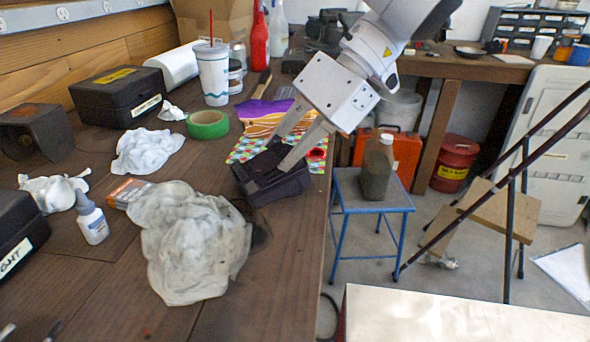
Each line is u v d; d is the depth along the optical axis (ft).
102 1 2.794
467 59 5.154
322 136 1.637
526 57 5.440
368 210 4.056
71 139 2.135
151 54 3.761
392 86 1.701
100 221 1.427
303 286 1.312
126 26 3.269
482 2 6.203
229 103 2.949
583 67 4.821
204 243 1.429
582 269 5.206
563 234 5.901
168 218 1.480
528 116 5.214
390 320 1.523
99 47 2.934
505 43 5.642
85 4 2.616
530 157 3.097
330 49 4.691
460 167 6.401
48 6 2.297
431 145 6.074
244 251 1.407
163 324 1.153
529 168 5.578
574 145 5.286
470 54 5.090
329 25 4.519
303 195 1.827
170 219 1.473
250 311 1.209
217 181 1.912
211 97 2.824
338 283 4.829
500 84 6.997
